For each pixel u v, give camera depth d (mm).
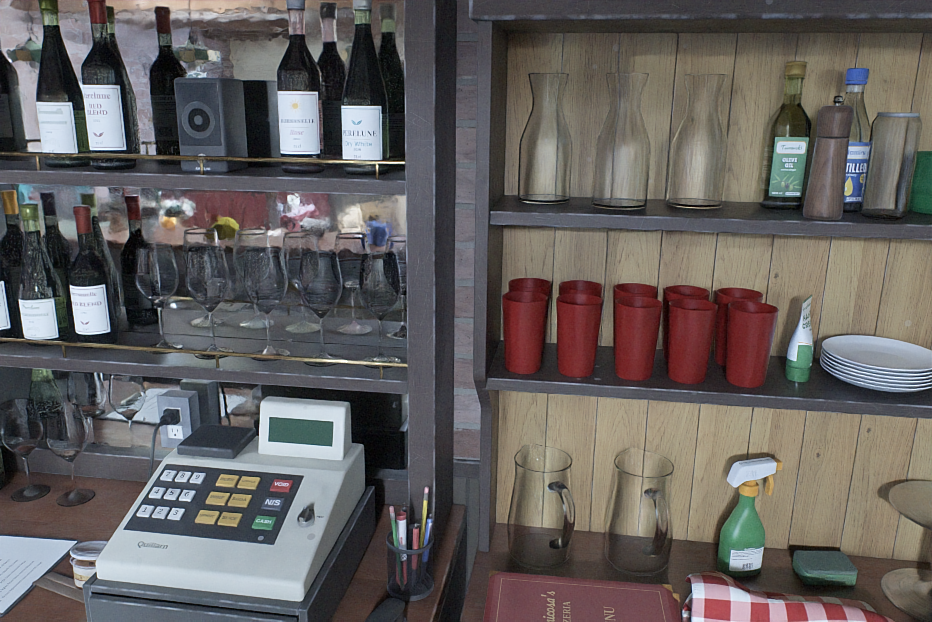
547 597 1278
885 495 1451
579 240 1414
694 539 1537
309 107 1315
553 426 1519
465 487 1603
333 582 1241
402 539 1309
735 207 1276
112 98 1344
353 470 1367
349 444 1397
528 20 1111
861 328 1376
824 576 1394
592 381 1274
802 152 1222
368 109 1293
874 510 1462
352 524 1344
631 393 1254
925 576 1414
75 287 1470
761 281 1382
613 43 1315
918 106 1267
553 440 1527
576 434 1516
